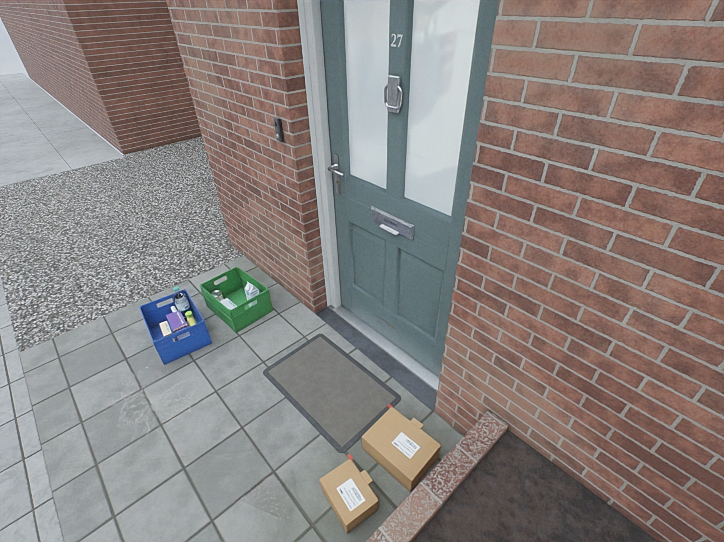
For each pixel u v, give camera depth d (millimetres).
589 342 1186
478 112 1347
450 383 1824
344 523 1550
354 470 1712
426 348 2182
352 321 2606
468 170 1477
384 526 1328
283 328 2570
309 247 2367
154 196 4299
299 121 1940
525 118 1048
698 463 1089
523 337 1374
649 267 973
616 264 1030
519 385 1488
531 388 1448
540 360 1360
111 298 2864
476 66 1284
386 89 1594
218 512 1667
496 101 1088
